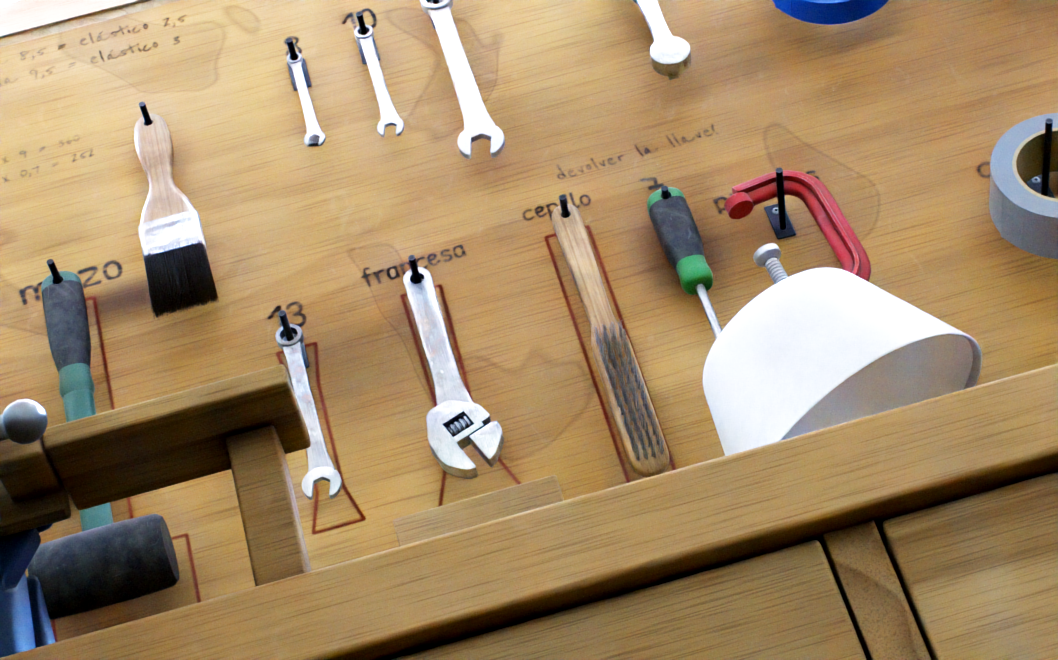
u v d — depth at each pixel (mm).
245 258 1869
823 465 992
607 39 1976
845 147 1874
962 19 1947
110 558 1615
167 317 1840
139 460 1044
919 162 1856
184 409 1024
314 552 1690
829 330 1469
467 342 1793
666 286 1806
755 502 984
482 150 1913
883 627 957
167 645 972
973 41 1930
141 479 1057
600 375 1719
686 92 1929
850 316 1476
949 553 973
